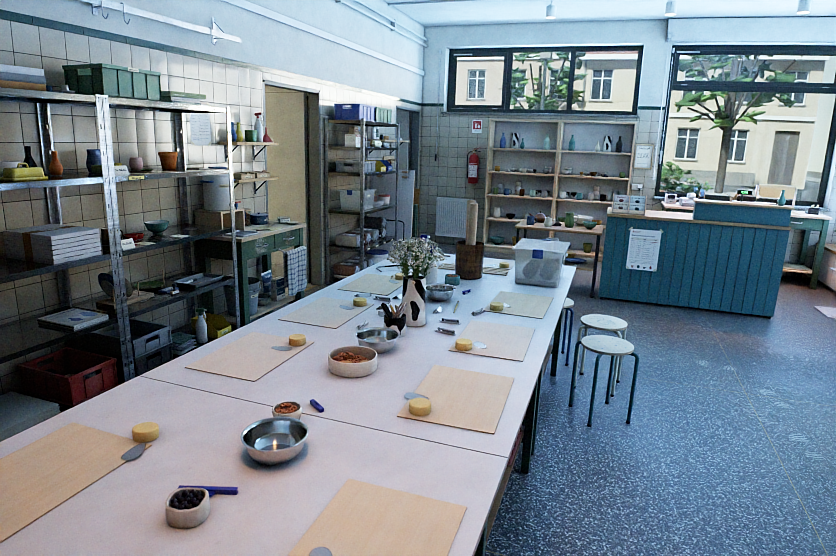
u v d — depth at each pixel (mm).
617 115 7435
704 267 5365
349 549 1055
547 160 7903
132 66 3358
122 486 1221
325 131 5667
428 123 8396
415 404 1598
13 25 2644
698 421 3209
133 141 3437
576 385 3668
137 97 2961
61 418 1504
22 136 2763
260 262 4888
